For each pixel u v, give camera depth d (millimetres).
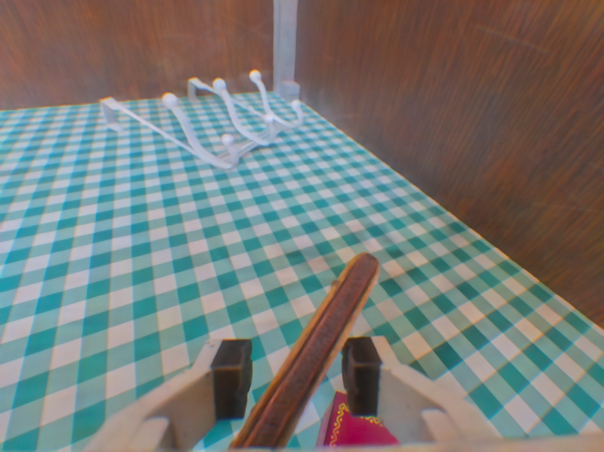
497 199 293
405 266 275
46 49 458
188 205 320
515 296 257
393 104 392
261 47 614
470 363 205
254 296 234
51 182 332
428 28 313
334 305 83
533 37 229
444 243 306
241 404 76
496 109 271
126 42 501
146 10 485
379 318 228
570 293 252
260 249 276
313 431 165
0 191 311
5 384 168
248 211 321
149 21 497
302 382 70
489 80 270
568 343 223
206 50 569
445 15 292
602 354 218
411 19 330
